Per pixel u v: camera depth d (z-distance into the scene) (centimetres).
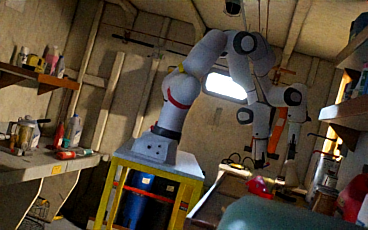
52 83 414.0
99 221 218.7
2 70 389.9
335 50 412.6
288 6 318.1
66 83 442.9
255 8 350.5
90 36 497.1
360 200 156.2
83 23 503.2
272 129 476.3
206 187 476.3
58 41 486.4
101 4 496.6
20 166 323.9
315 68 468.2
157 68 492.1
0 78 397.5
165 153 230.6
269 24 389.7
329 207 200.8
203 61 234.3
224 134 482.0
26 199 359.8
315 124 471.2
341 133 274.1
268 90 266.7
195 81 226.6
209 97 484.8
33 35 433.1
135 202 451.4
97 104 498.9
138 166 218.9
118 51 492.0
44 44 458.9
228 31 245.6
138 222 453.3
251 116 279.2
